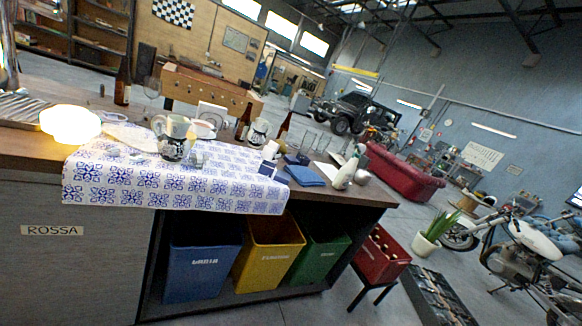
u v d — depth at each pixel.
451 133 9.956
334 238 1.633
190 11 4.572
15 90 0.740
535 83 7.846
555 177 7.078
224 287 1.332
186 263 1.013
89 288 0.825
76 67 4.091
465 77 9.841
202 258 1.033
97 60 4.253
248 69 5.579
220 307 1.235
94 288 0.834
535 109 7.736
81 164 0.576
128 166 0.634
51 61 3.866
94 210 0.683
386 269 1.509
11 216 0.606
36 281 0.732
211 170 0.796
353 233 1.542
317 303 1.620
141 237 0.795
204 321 1.234
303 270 1.450
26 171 0.566
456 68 10.234
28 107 0.665
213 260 1.068
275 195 0.875
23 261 0.682
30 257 0.683
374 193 1.283
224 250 1.058
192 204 0.752
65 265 0.741
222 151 0.979
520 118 7.964
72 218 0.670
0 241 0.628
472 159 9.087
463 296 2.416
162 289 1.158
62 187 0.573
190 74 3.366
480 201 5.462
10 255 0.658
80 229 0.696
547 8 6.886
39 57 3.813
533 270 3.728
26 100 0.699
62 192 0.579
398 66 13.069
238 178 0.817
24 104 0.670
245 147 1.132
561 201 6.890
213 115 1.153
